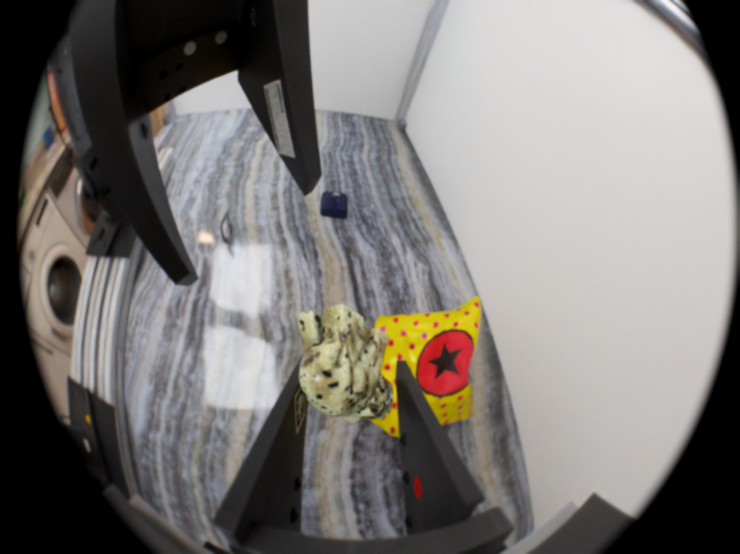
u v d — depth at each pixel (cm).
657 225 8.9
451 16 42.7
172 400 14.5
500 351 35.0
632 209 12.9
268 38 5.0
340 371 5.8
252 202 38.0
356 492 17.0
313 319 7.2
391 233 44.6
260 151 46.3
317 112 63.5
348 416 6.4
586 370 17.0
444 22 46.0
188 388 17.0
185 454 10.9
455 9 40.6
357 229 42.5
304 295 32.0
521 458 22.1
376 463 20.4
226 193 36.9
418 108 64.0
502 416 27.7
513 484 18.6
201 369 19.6
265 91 6.5
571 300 22.2
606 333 15.3
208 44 5.1
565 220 24.0
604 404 11.8
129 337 14.6
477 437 24.9
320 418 22.5
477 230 43.3
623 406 8.4
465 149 45.7
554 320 24.7
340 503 15.4
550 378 23.1
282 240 35.9
